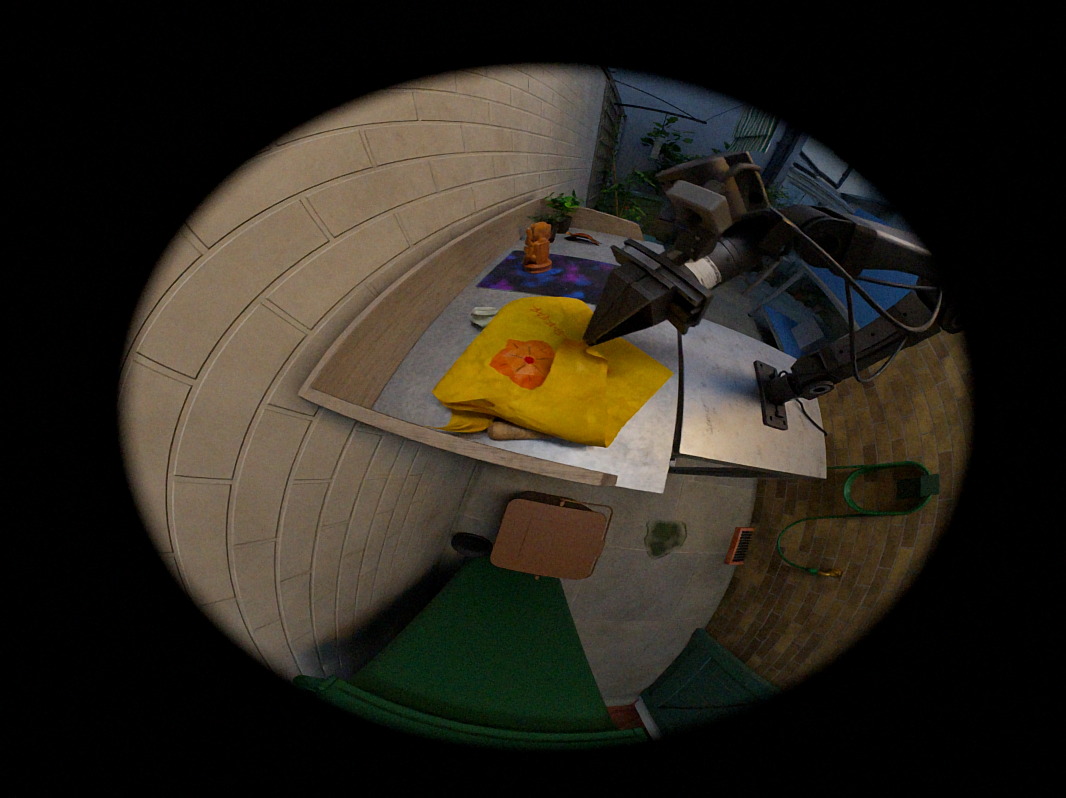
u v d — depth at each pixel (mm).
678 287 126
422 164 120
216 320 55
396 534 426
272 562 104
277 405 141
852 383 522
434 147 103
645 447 257
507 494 972
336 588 202
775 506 790
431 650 178
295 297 120
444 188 186
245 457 106
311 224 84
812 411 317
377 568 342
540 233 300
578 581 799
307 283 124
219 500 67
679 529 906
